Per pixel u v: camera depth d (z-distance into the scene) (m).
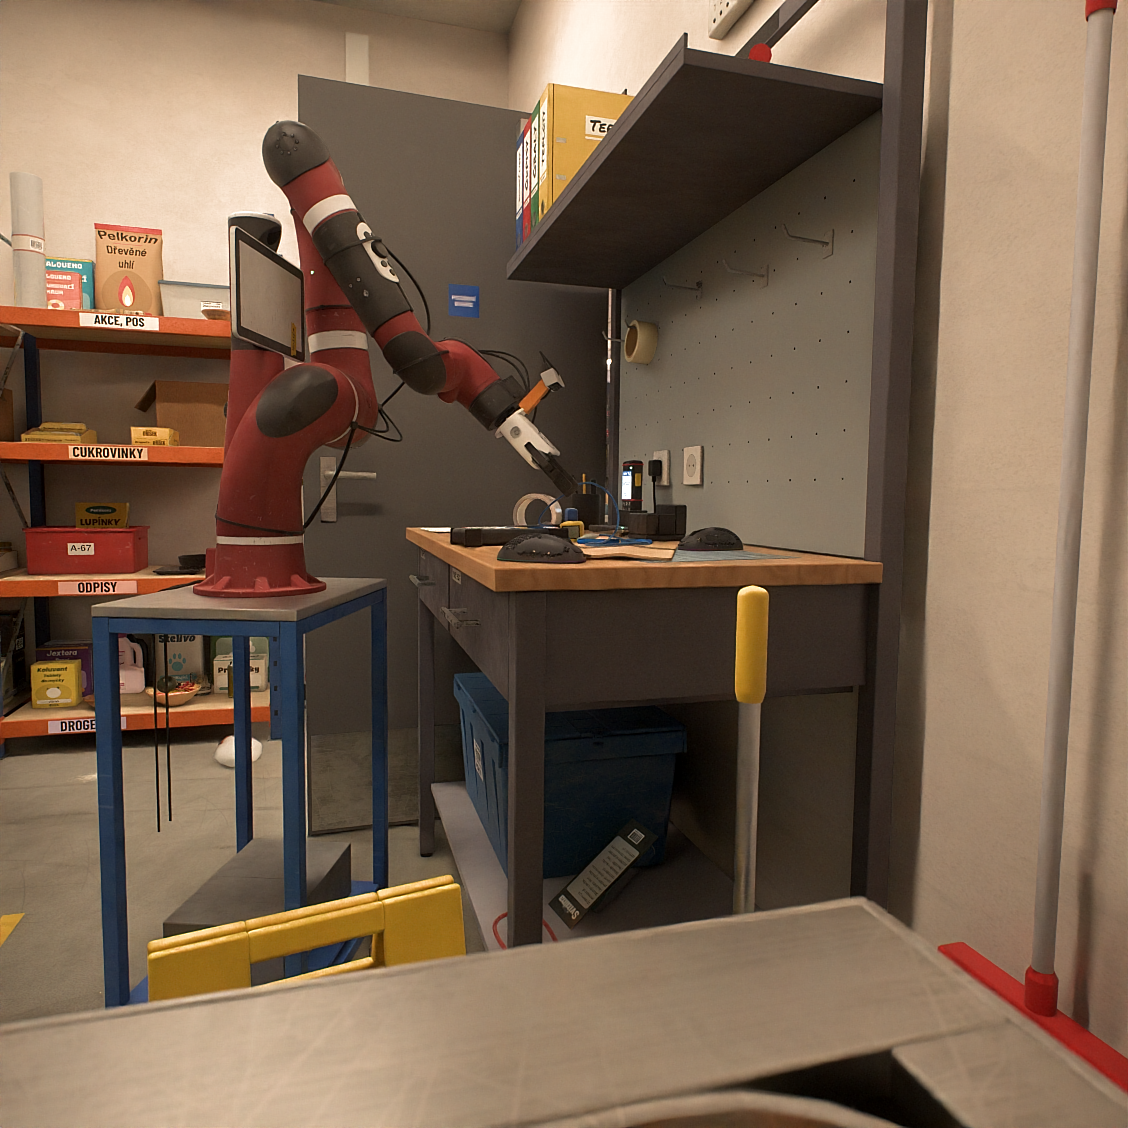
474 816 1.960
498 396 1.438
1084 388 0.875
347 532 2.279
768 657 1.143
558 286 2.415
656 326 1.979
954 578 1.133
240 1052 0.158
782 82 1.105
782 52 1.546
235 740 1.585
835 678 1.178
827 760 1.429
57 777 2.772
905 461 1.159
